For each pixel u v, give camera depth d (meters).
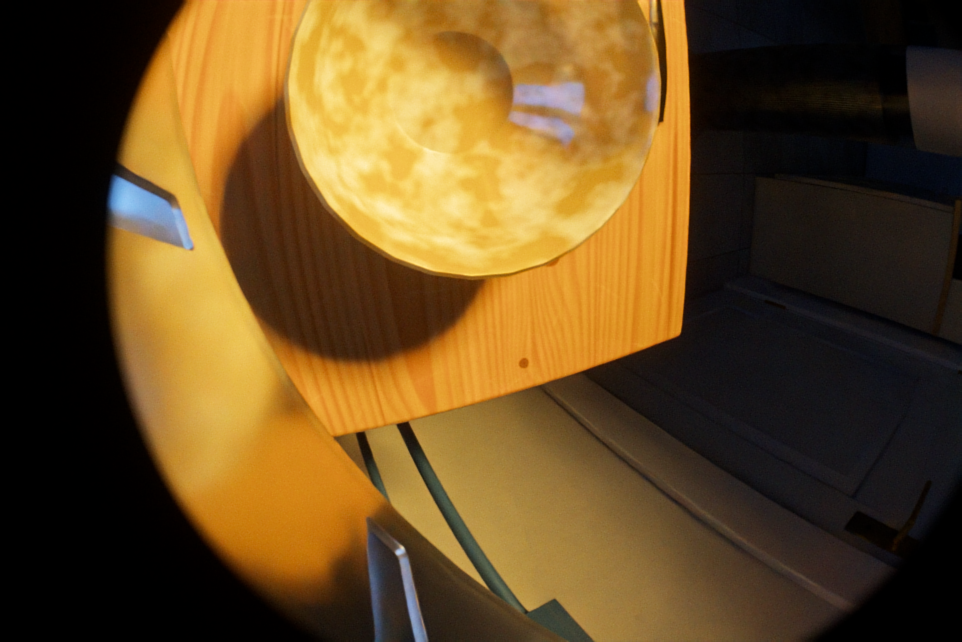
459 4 0.161
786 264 1.467
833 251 1.276
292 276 0.162
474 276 0.144
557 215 0.178
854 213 1.177
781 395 0.838
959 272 0.856
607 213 0.169
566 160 0.194
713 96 0.991
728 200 1.462
